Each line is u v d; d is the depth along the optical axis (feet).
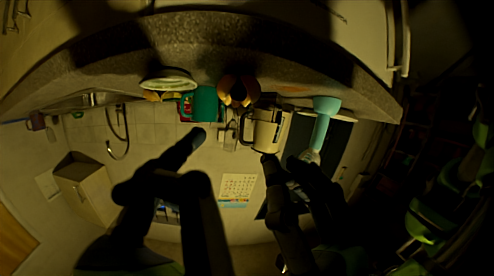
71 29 0.272
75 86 0.464
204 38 0.248
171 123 2.338
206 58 0.349
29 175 1.482
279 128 1.195
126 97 1.795
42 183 1.842
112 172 3.029
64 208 2.485
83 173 2.389
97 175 2.614
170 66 0.432
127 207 0.191
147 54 0.303
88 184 2.285
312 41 0.197
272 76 0.420
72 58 0.258
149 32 0.241
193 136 0.319
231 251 4.070
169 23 0.229
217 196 3.087
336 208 0.191
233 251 4.062
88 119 2.370
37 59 0.308
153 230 4.128
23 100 0.324
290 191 3.741
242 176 2.766
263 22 0.204
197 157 2.642
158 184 0.181
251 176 2.752
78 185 2.074
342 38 0.200
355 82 0.210
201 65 0.420
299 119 2.669
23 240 0.967
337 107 0.400
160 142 2.524
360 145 2.040
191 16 0.217
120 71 0.420
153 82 0.572
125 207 0.192
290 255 0.167
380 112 0.233
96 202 2.507
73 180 2.052
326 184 0.222
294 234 0.180
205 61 0.377
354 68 0.188
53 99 0.577
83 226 3.138
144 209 0.199
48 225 1.794
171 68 0.443
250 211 3.303
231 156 2.577
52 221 1.958
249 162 2.608
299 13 0.210
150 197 0.217
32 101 0.417
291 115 2.073
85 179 2.198
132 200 0.201
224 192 3.004
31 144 1.538
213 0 0.244
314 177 0.244
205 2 0.251
